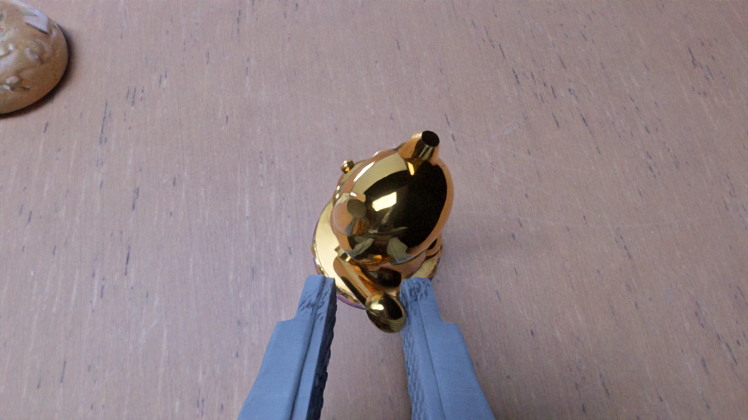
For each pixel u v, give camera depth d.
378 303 0.086
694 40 0.237
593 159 0.205
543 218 0.192
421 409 0.070
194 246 0.179
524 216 0.192
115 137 0.196
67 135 0.195
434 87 0.216
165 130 0.198
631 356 0.172
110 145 0.194
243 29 0.223
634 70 0.227
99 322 0.166
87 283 0.171
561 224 0.192
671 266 0.187
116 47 0.214
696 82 0.226
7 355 0.160
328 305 0.094
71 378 0.158
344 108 0.208
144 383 0.159
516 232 0.189
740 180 0.205
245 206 0.187
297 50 0.219
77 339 0.163
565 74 0.223
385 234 0.082
